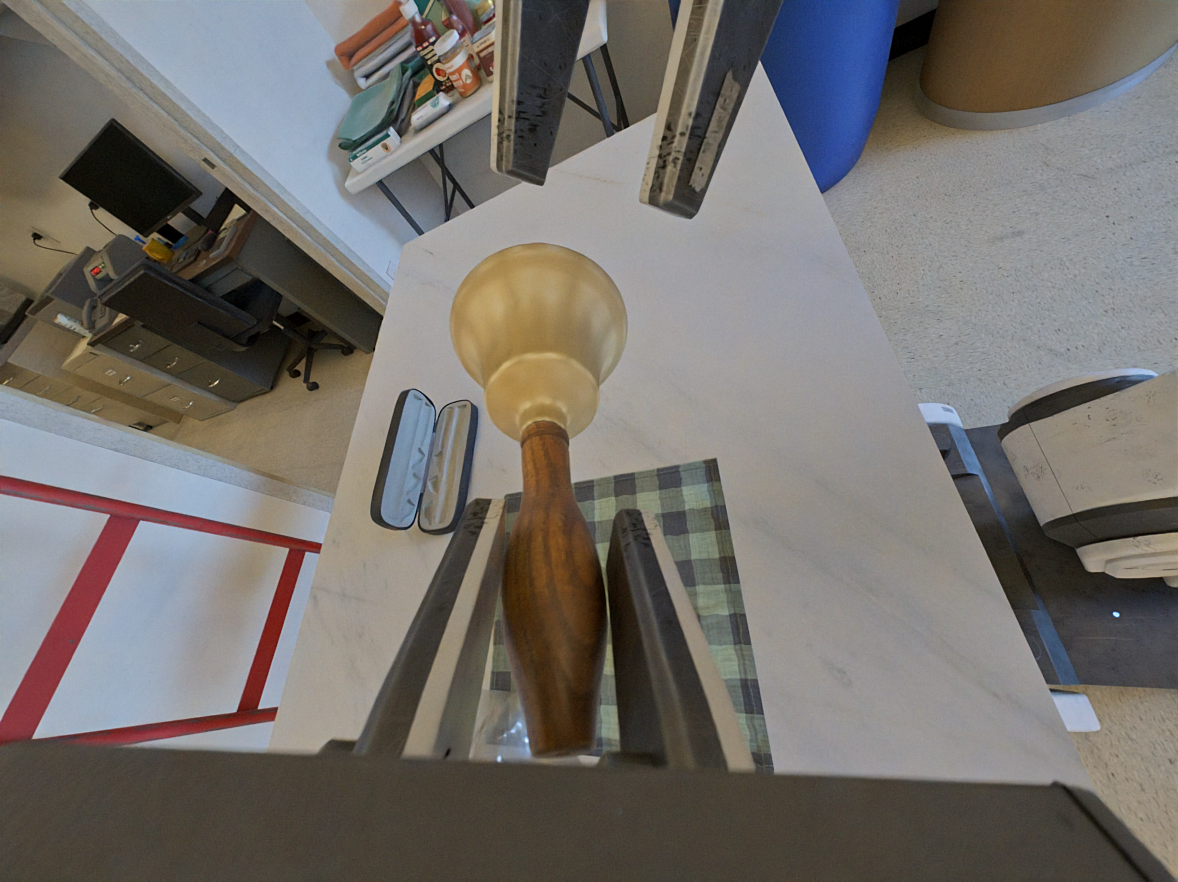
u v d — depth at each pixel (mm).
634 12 1400
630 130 680
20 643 662
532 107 129
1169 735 660
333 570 561
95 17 877
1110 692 702
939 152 1259
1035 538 699
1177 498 346
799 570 322
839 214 1325
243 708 729
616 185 635
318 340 2441
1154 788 646
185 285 1724
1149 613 613
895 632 282
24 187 2022
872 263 1208
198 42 1061
